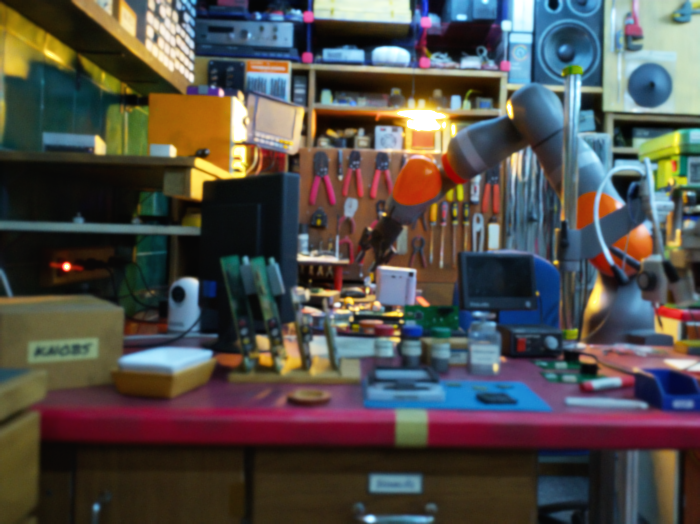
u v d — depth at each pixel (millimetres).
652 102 2995
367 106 3019
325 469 873
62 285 1869
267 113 2404
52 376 923
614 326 1612
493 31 3293
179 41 2411
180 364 905
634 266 1517
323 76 3073
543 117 1714
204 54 2962
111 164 1508
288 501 870
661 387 922
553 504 2319
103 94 2130
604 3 3102
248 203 1287
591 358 1308
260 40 2964
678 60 3019
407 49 3335
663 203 1363
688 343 1402
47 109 1746
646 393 958
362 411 862
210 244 1368
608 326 1619
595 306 1669
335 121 3262
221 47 2948
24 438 717
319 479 873
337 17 2979
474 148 1829
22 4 1522
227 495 864
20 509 711
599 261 1607
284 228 1198
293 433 840
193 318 1507
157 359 984
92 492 855
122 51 1908
